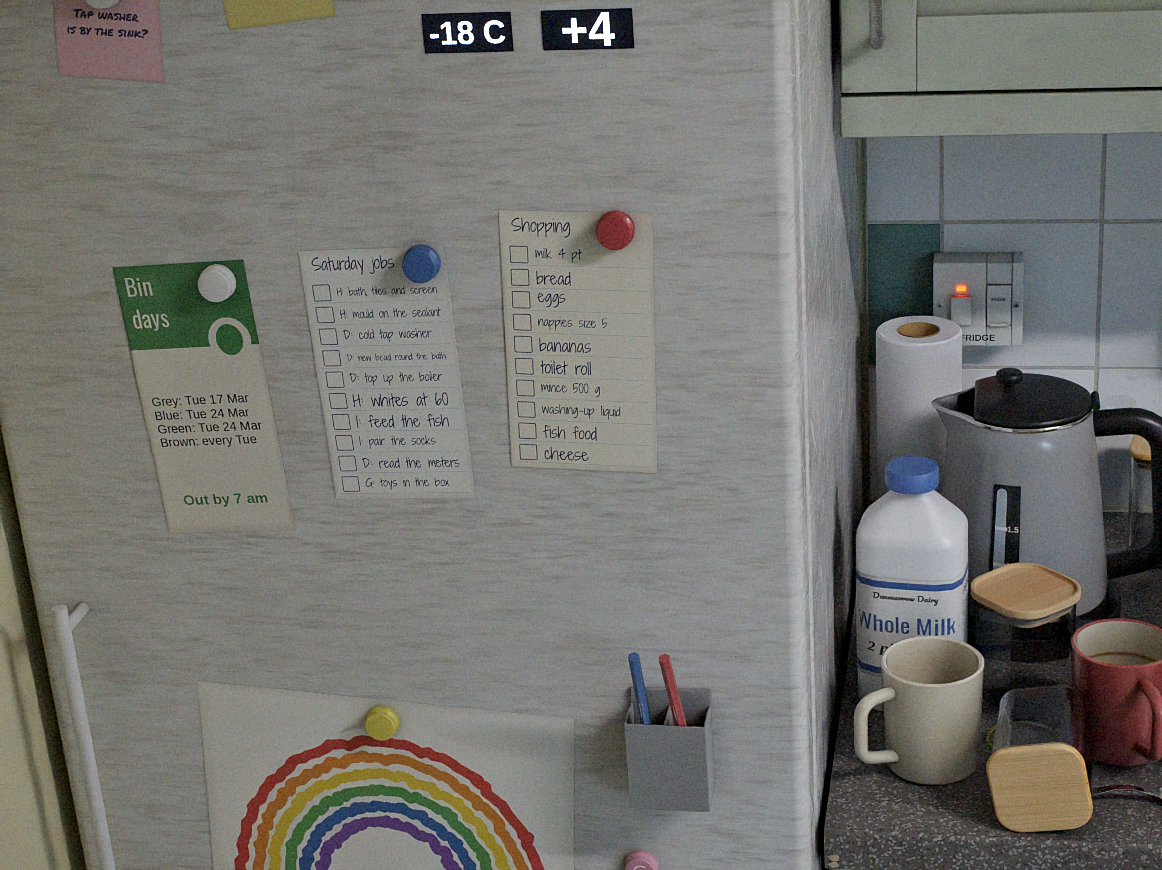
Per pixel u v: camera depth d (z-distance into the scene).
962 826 1.576
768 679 1.482
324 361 1.445
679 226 1.356
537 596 1.490
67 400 1.497
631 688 1.503
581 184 1.357
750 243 1.352
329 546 1.506
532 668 1.515
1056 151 1.938
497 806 1.570
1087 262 1.976
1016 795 1.550
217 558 1.528
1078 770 1.528
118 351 1.473
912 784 1.634
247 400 1.469
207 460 1.495
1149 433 1.776
